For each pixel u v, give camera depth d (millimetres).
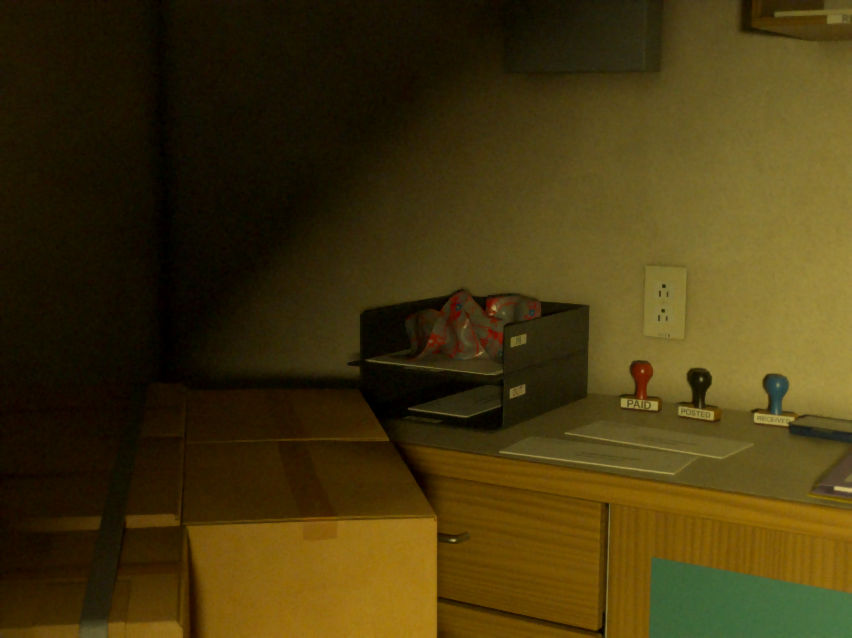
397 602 1203
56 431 1468
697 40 2082
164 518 1155
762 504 1598
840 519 1552
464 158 2320
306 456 1406
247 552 1174
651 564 1697
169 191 2678
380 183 2415
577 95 2197
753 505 1604
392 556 1196
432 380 2259
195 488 1277
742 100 2055
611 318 2209
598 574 1741
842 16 1673
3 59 2326
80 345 2531
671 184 2129
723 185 2085
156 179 2669
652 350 2177
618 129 2166
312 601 1189
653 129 2135
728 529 1640
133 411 1559
